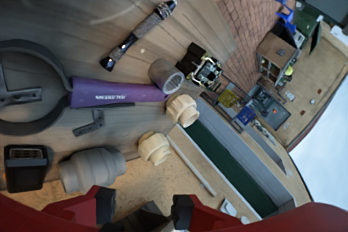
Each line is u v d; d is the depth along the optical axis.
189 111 0.309
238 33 1.898
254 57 3.158
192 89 0.373
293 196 1.156
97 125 0.232
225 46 0.319
